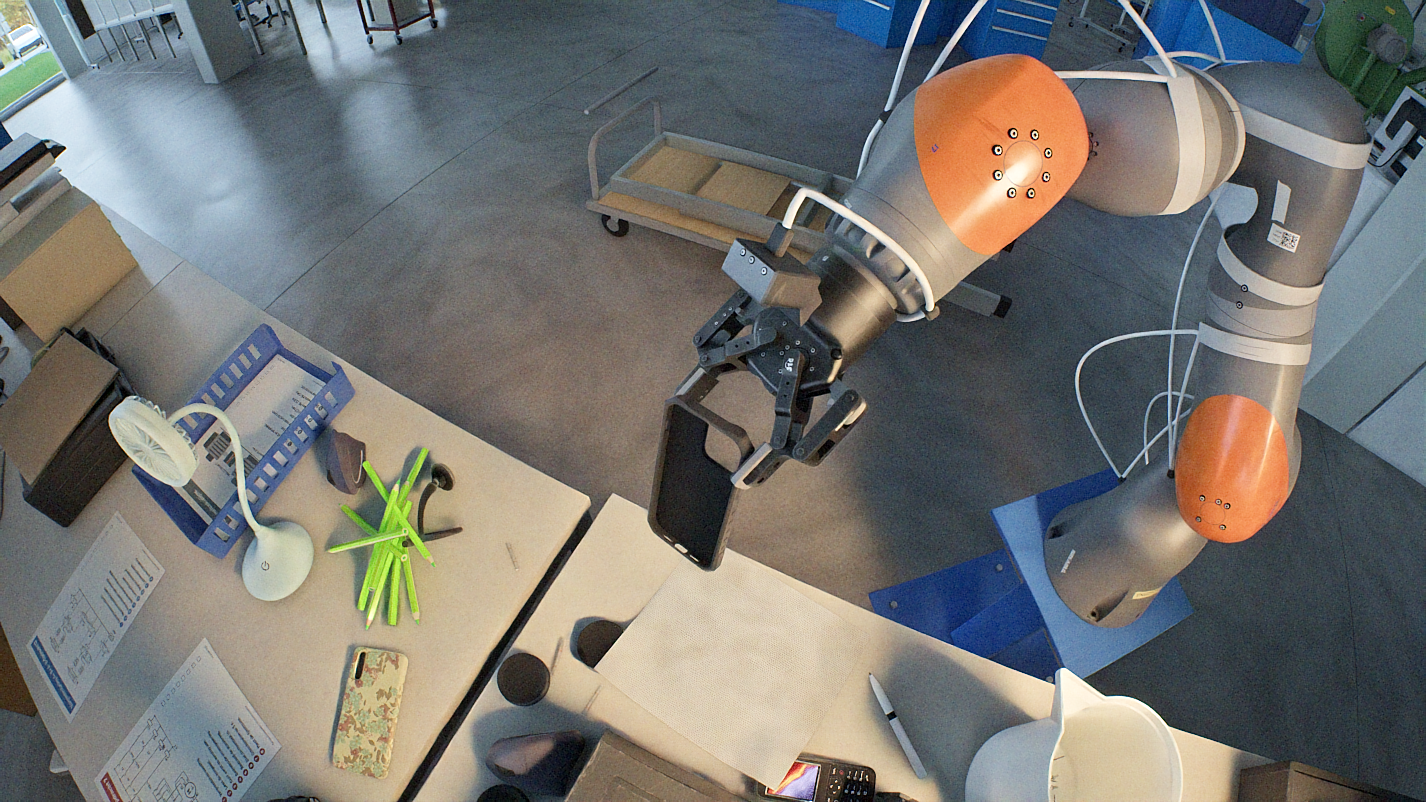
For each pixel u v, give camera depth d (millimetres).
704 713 580
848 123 2955
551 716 568
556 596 652
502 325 1930
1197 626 1337
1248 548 1486
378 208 2374
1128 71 335
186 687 519
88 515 636
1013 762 454
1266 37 2310
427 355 1839
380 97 3198
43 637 502
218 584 610
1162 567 681
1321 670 1202
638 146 2688
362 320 1934
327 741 518
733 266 333
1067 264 2313
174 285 976
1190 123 315
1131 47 5408
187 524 641
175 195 2604
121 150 3213
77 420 613
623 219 2058
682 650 621
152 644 542
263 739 503
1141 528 694
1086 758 509
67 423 607
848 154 2730
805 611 653
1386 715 1065
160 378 816
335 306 1978
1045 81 303
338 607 616
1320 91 298
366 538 628
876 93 3264
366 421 784
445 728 578
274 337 833
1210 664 1263
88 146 3438
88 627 531
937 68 382
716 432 1702
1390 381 1515
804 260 1894
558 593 654
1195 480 543
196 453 466
